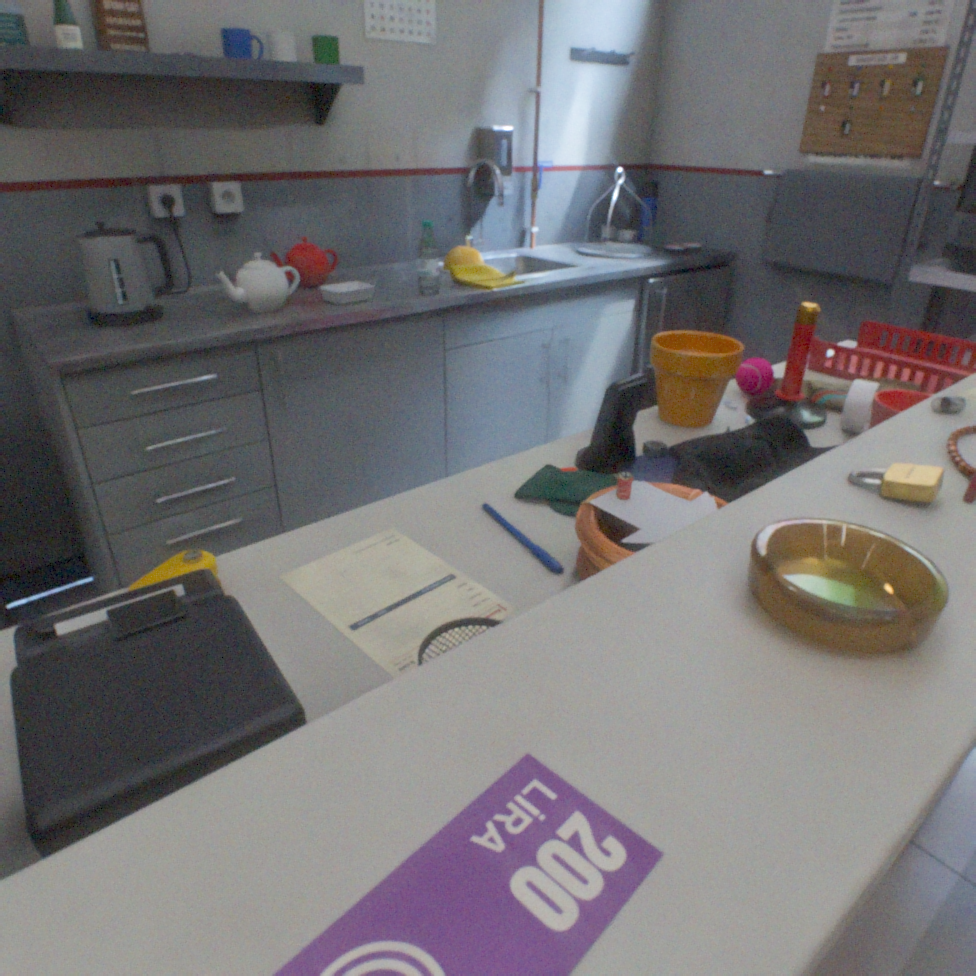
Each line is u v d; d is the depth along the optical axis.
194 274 2.121
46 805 0.318
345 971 0.216
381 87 2.277
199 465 1.775
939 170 2.333
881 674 0.341
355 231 2.410
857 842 0.258
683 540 0.453
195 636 0.428
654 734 0.306
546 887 0.242
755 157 2.822
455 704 0.320
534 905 0.236
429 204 2.558
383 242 2.496
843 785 0.282
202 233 2.092
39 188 1.790
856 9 2.379
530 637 0.364
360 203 2.383
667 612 0.384
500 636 0.364
